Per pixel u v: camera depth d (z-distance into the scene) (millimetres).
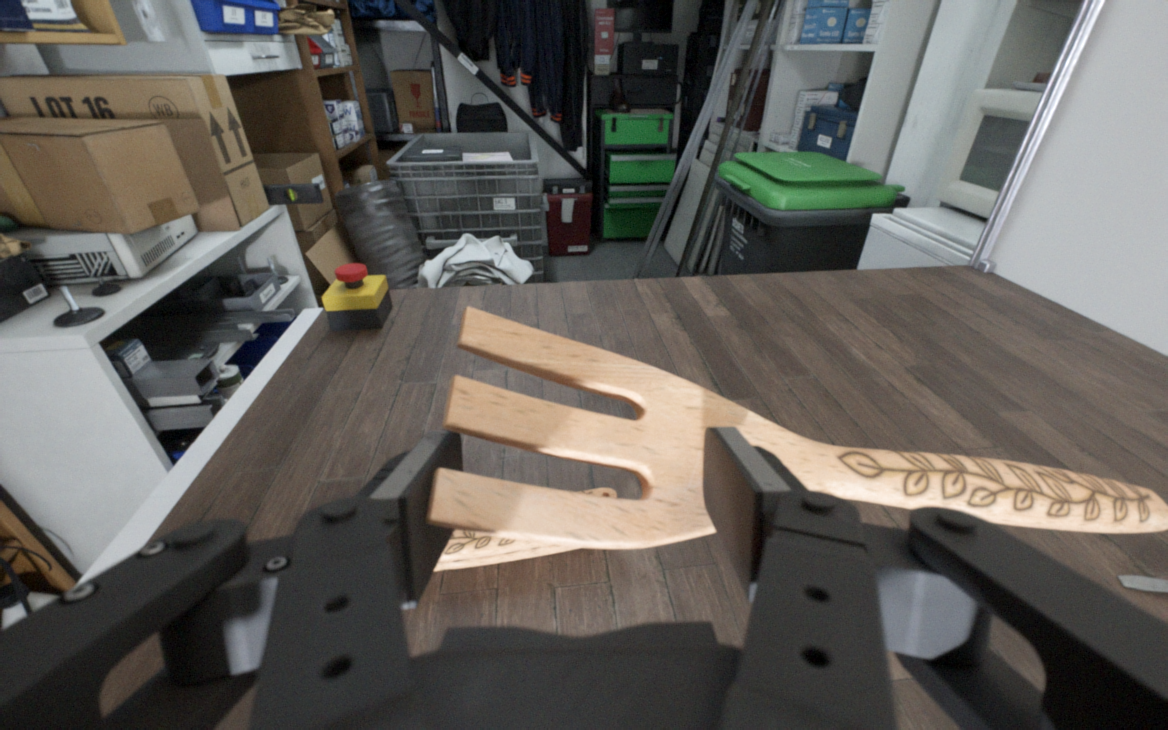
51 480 883
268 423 515
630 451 127
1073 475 187
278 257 1469
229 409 539
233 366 1045
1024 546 68
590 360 137
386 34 3183
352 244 1923
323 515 76
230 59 1340
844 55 2300
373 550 60
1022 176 817
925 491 155
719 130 2968
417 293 788
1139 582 366
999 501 164
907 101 1736
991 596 62
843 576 54
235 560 71
